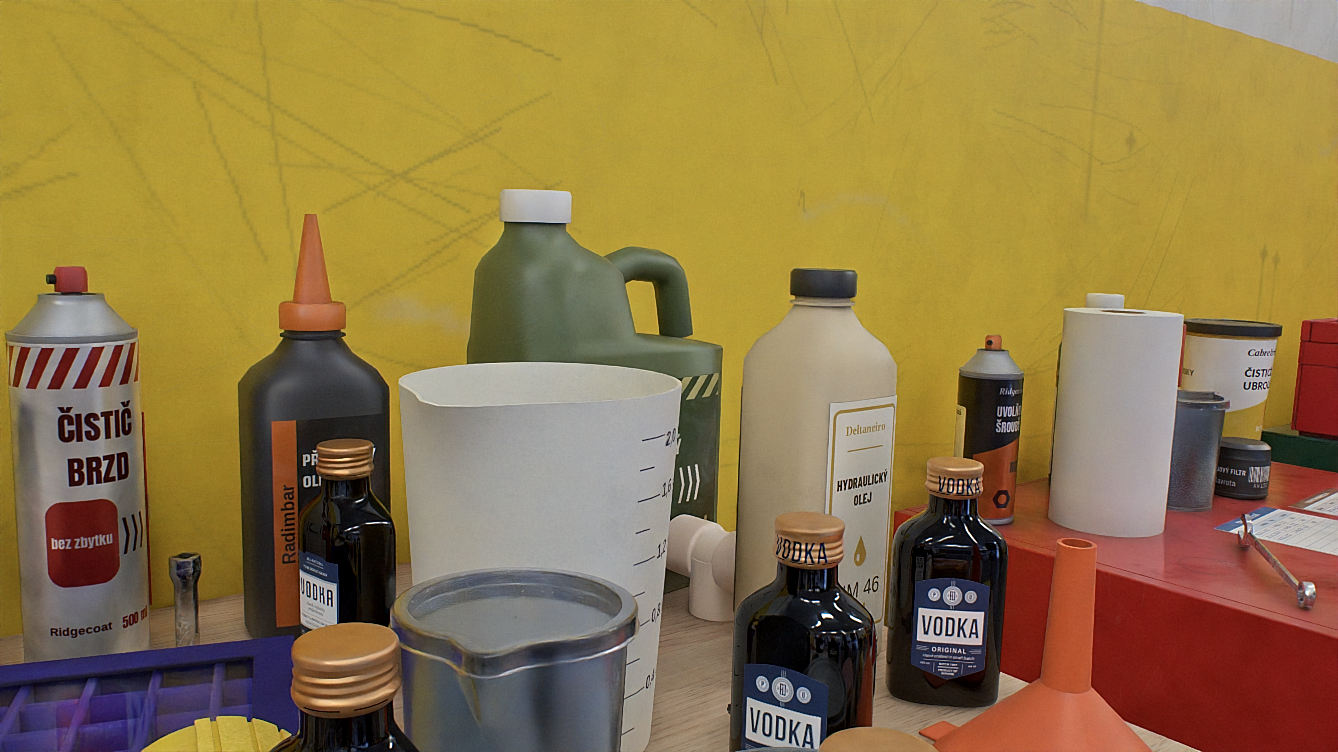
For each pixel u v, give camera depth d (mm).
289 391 627
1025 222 1317
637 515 490
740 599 663
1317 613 859
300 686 308
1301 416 1497
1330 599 894
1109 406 1055
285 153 746
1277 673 844
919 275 1201
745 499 653
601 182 916
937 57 1173
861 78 1102
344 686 305
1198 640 892
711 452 787
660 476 502
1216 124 1596
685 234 981
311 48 748
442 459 469
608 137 914
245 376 655
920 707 599
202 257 720
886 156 1141
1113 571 954
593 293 696
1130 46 1418
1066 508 1096
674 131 958
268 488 631
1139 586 930
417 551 501
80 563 585
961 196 1231
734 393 1044
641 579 501
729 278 1022
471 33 823
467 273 846
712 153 989
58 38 652
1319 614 857
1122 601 944
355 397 648
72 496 579
